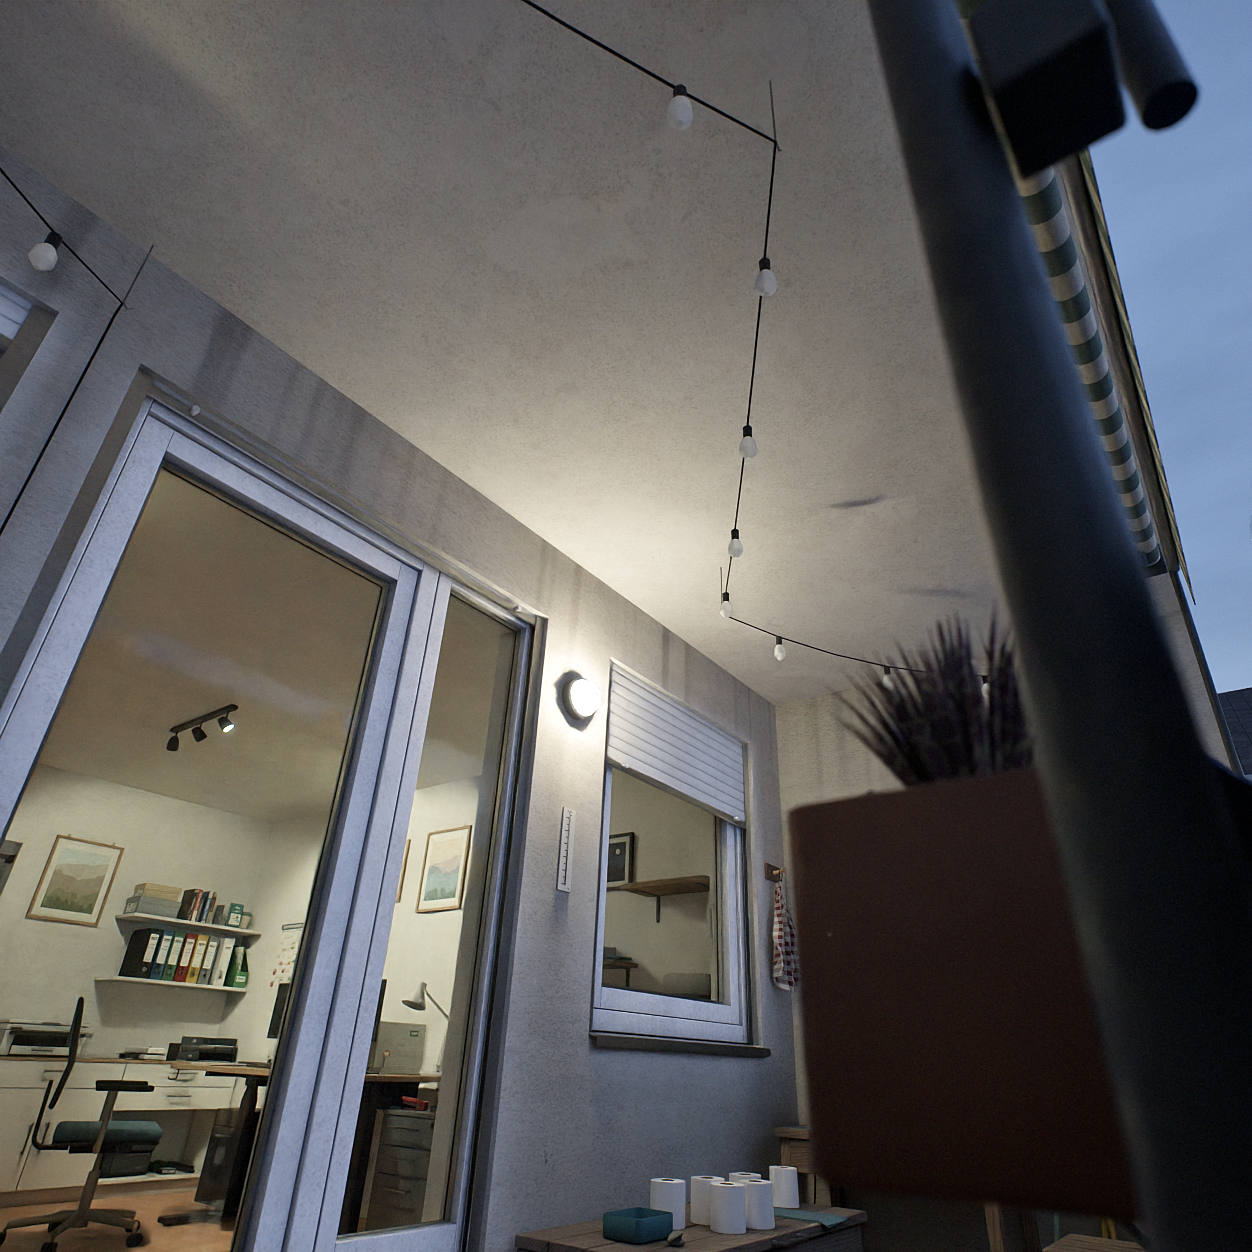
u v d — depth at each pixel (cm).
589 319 201.1
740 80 151.1
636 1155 240.5
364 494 223.4
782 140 160.6
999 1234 233.6
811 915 34.8
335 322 204.9
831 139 160.1
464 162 167.0
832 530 275.5
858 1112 30.4
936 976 30.8
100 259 178.8
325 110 158.8
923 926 31.8
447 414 232.8
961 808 32.8
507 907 227.8
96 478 167.1
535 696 262.4
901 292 190.7
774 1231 209.8
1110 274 149.6
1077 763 19.4
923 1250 278.5
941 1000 30.3
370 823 203.1
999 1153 27.3
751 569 298.9
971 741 39.0
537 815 245.3
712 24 143.2
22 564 150.0
